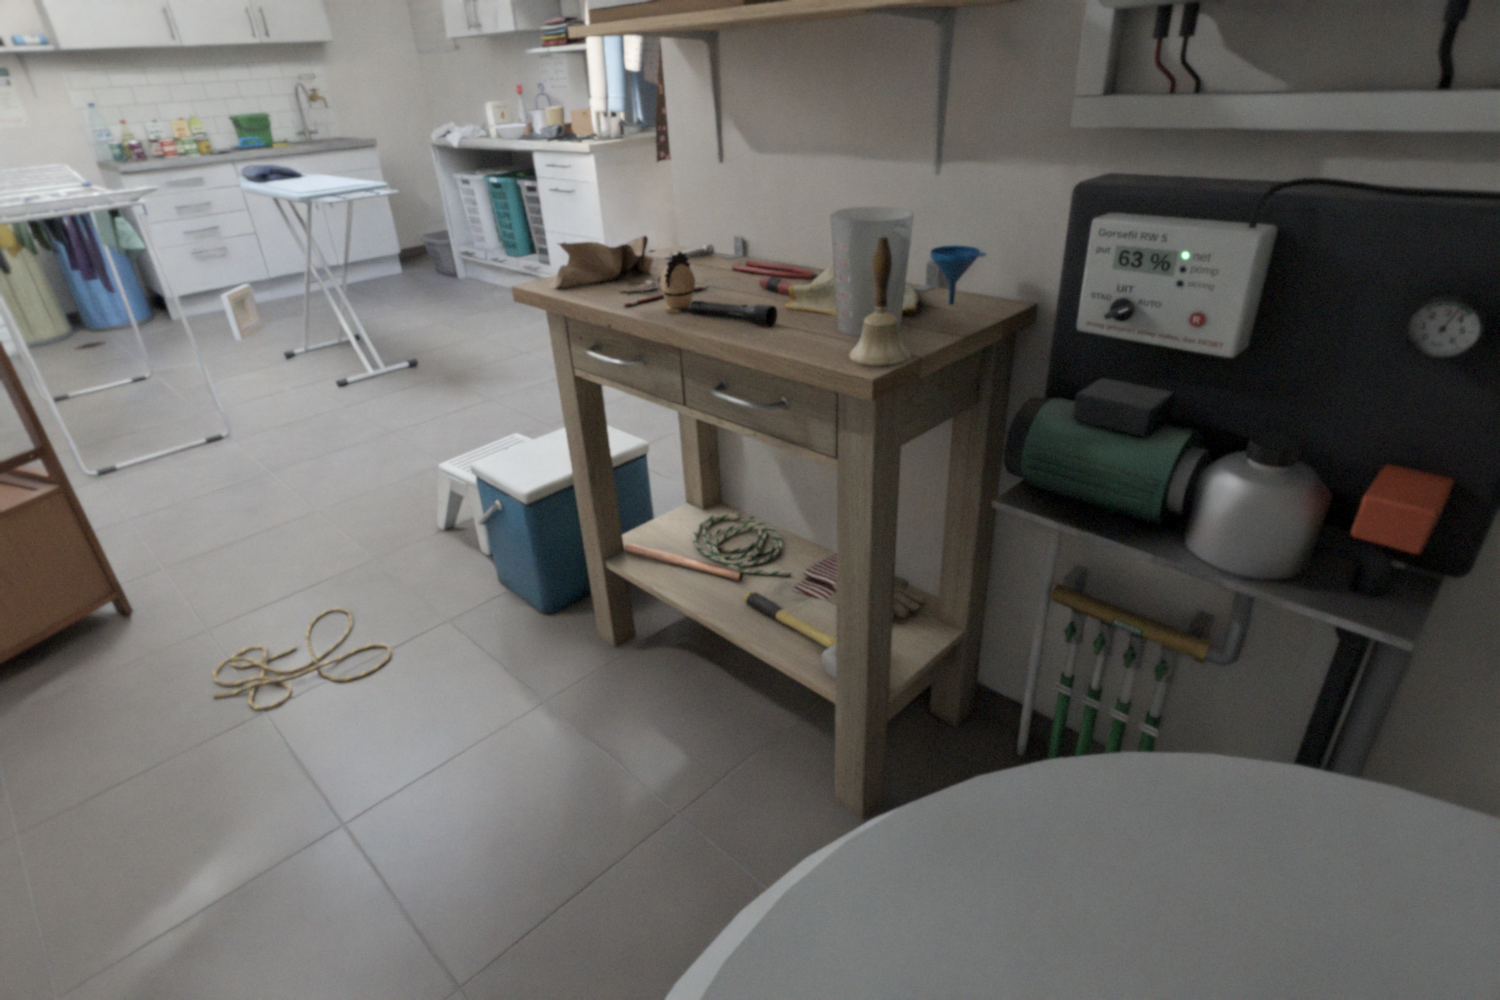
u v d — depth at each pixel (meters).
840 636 1.361
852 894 0.337
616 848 1.485
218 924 1.393
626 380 1.539
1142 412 1.034
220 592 2.314
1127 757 0.393
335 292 5.548
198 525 2.678
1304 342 0.985
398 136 6.188
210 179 4.964
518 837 1.518
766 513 2.020
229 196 5.058
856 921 0.327
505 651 2.008
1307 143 1.001
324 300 5.361
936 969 0.308
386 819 1.572
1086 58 1.104
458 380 3.810
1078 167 1.201
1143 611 1.388
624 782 1.621
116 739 1.808
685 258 1.367
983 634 1.661
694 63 1.654
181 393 3.861
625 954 1.307
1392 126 0.910
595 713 1.798
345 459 3.083
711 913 1.362
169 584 2.366
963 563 1.527
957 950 0.314
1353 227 0.911
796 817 1.524
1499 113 0.848
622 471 2.144
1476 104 0.857
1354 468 0.996
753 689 1.839
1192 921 0.319
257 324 4.787
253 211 5.172
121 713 1.883
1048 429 1.126
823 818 1.519
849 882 0.342
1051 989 0.299
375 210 5.682
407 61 6.074
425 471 2.953
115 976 1.321
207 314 5.197
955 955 0.313
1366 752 1.150
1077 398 1.090
